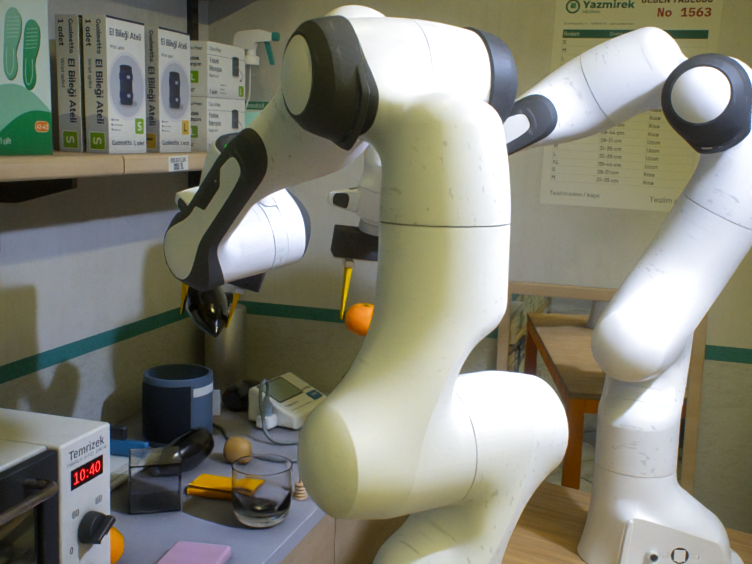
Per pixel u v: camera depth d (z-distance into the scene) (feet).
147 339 6.239
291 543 4.412
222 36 6.676
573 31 5.928
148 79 5.002
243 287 4.326
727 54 5.680
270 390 6.044
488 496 2.566
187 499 4.776
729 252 3.890
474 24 6.116
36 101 4.082
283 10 6.507
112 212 5.745
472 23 6.119
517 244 6.231
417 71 2.553
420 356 2.406
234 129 5.903
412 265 2.415
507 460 2.552
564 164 6.059
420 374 2.398
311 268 6.719
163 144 5.073
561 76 4.104
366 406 2.392
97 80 4.567
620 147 5.938
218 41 6.691
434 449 2.413
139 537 4.332
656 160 5.883
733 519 6.056
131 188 5.921
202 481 4.901
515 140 4.086
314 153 3.133
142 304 6.147
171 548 4.119
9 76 3.913
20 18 3.954
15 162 3.732
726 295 5.873
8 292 4.921
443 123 2.374
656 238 4.060
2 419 3.699
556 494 5.097
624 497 4.174
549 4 5.954
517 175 6.166
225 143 3.763
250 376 6.996
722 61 3.654
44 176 3.903
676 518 4.143
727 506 6.055
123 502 4.721
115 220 5.782
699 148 3.800
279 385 6.155
